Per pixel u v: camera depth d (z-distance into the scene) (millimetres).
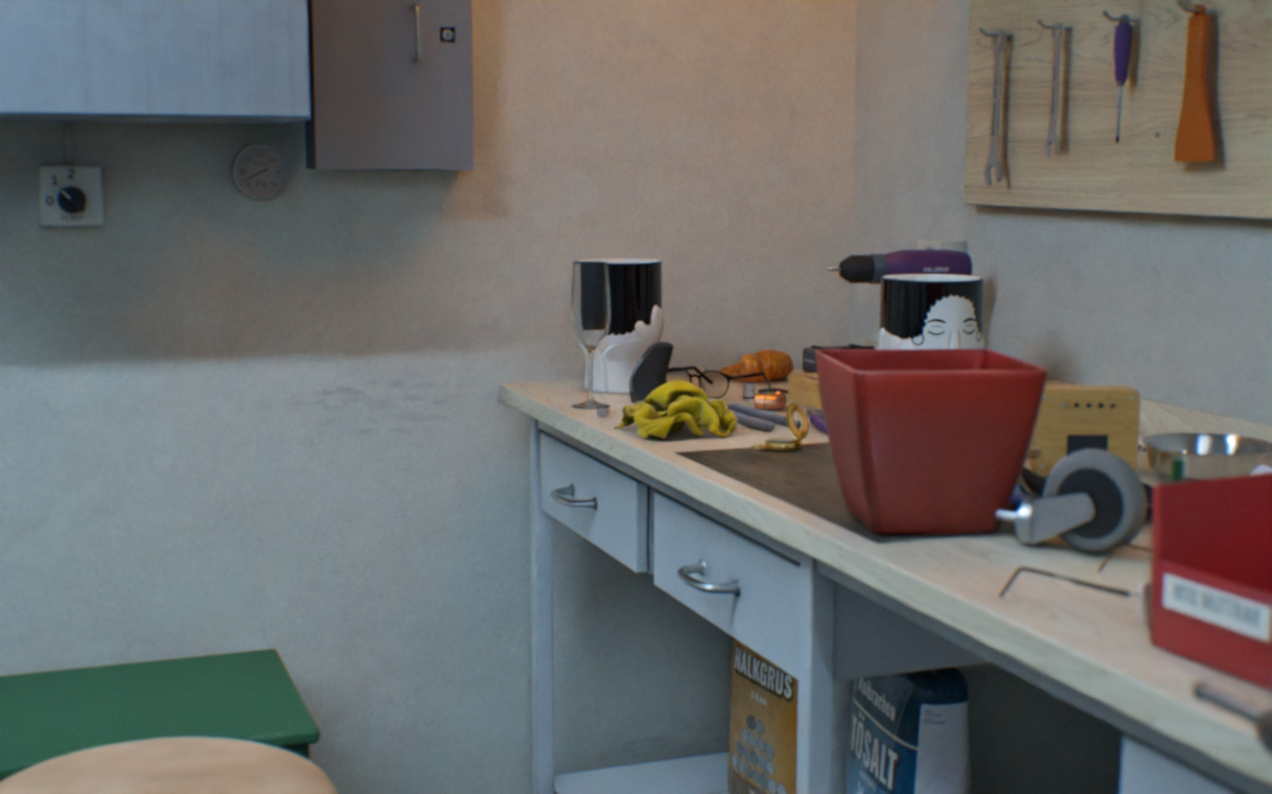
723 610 2031
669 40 2844
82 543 2603
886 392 1579
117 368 2588
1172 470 1283
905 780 2179
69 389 2566
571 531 2897
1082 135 2304
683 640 3003
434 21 2603
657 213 2877
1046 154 2339
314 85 2550
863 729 2307
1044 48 2379
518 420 2835
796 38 2928
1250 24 1982
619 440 2203
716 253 2927
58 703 2403
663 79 2849
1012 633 1336
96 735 2270
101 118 2274
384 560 2782
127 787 1565
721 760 2925
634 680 2978
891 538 1624
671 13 2839
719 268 2933
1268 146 1964
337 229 2682
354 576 2767
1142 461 2052
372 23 2569
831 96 2967
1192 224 2143
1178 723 1146
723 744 3060
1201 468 1878
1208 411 2131
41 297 2534
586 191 2826
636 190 2858
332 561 2751
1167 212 2142
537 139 2783
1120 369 2298
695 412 2250
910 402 1584
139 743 1691
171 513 2646
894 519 1624
